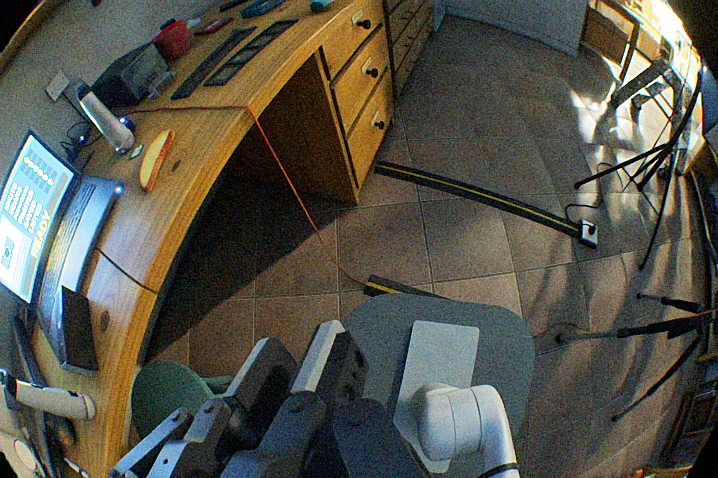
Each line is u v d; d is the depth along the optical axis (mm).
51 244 344
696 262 681
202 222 1224
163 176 342
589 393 713
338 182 1022
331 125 748
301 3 523
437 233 1043
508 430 246
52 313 284
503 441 233
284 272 1075
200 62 472
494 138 1165
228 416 82
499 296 926
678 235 790
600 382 714
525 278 930
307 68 573
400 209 1098
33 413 172
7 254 220
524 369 565
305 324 995
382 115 1050
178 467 52
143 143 391
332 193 1114
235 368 968
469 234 1023
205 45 516
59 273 308
